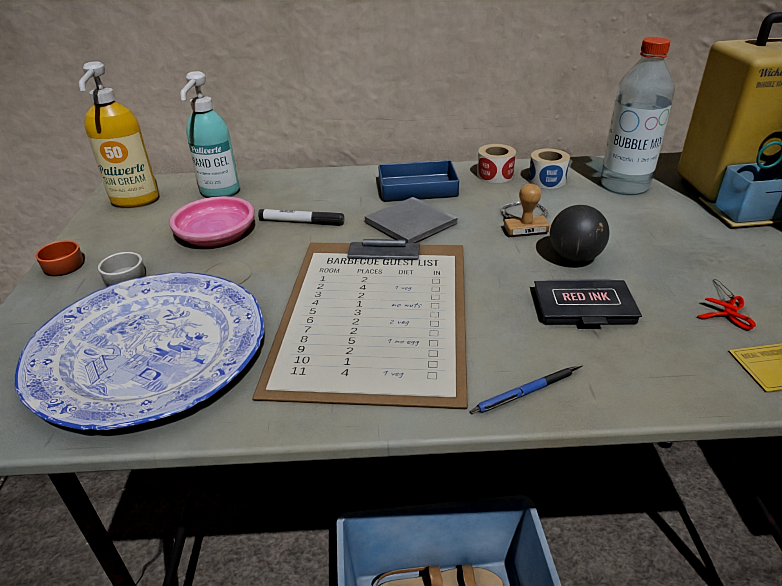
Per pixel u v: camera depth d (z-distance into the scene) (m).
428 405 0.606
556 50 1.036
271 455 0.573
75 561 1.273
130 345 0.687
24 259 1.237
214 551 1.283
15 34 0.984
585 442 0.582
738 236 0.862
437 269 0.803
